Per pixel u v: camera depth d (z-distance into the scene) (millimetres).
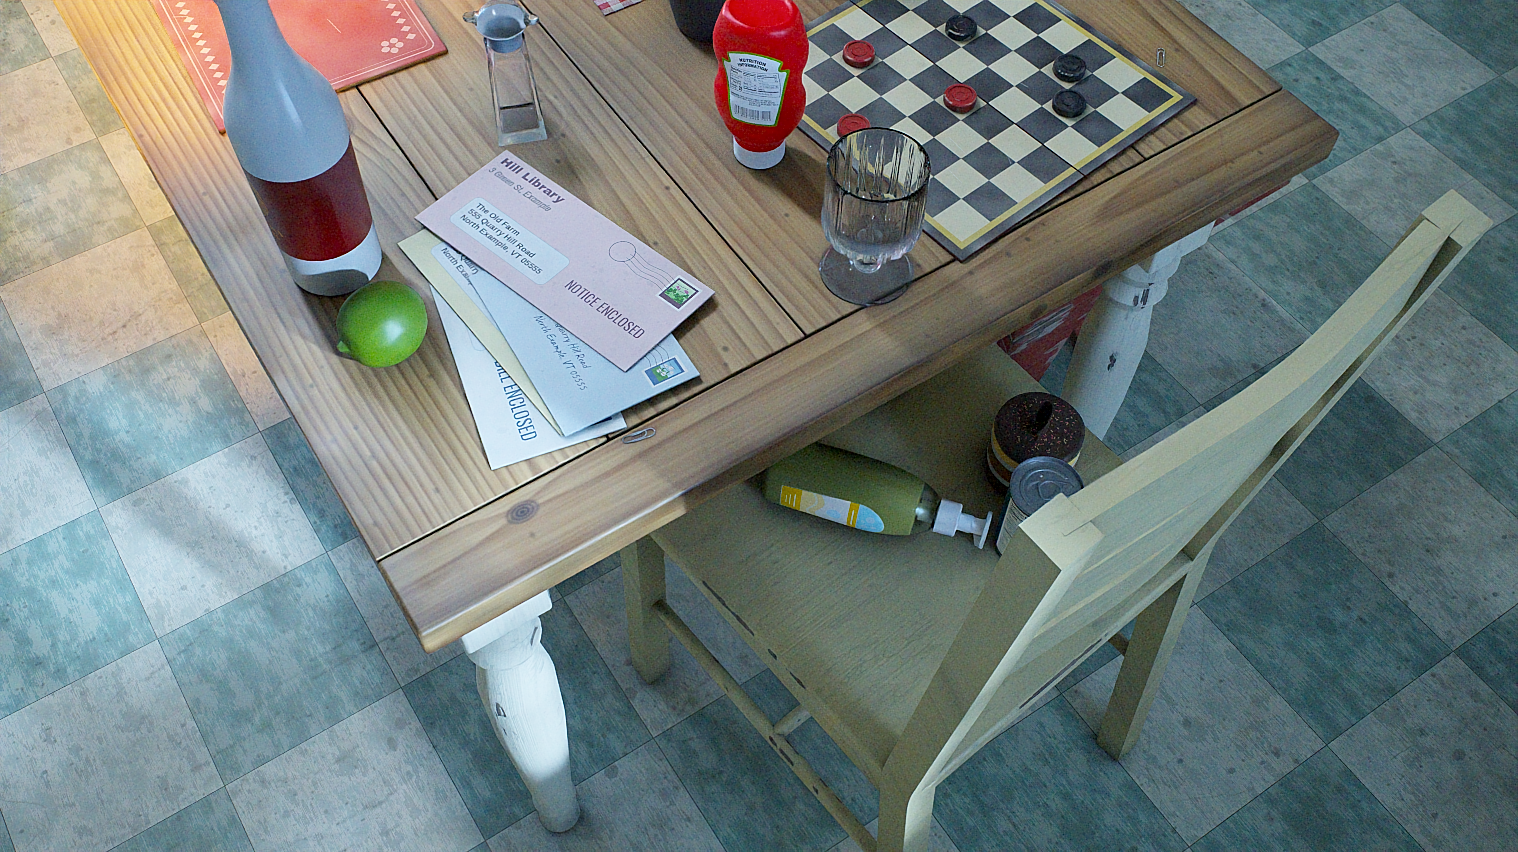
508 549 977
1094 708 1713
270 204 1014
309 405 1044
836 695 1231
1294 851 1616
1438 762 1680
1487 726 1707
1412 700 1724
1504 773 1673
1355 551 1843
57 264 2094
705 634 1762
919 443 1384
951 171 1184
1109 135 1211
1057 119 1222
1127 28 1297
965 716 979
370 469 1013
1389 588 1812
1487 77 2367
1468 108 2324
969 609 1280
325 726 1687
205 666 1730
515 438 1027
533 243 1125
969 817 1634
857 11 1300
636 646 1662
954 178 1180
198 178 1174
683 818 1629
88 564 1808
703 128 1216
